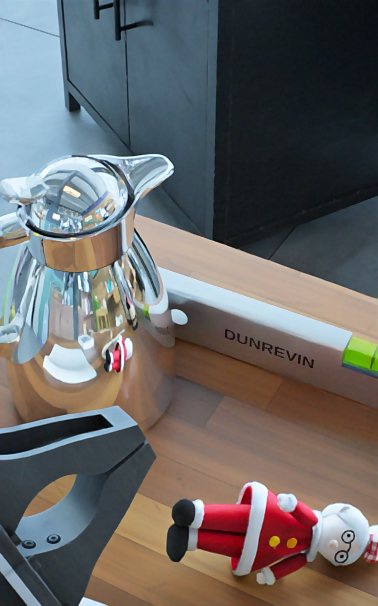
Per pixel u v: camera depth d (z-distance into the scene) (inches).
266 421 31.64
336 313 34.89
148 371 29.55
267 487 29.91
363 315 34.83
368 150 78.53
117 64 80.61
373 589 27.48
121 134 85.19
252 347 32.68
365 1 68.42
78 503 16.14
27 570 14.88
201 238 37.57
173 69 71.67
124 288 27.86
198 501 27.02
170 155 77.54
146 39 73.96
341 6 67.65
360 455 30.70
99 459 15.47
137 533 28.81
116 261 27.55
